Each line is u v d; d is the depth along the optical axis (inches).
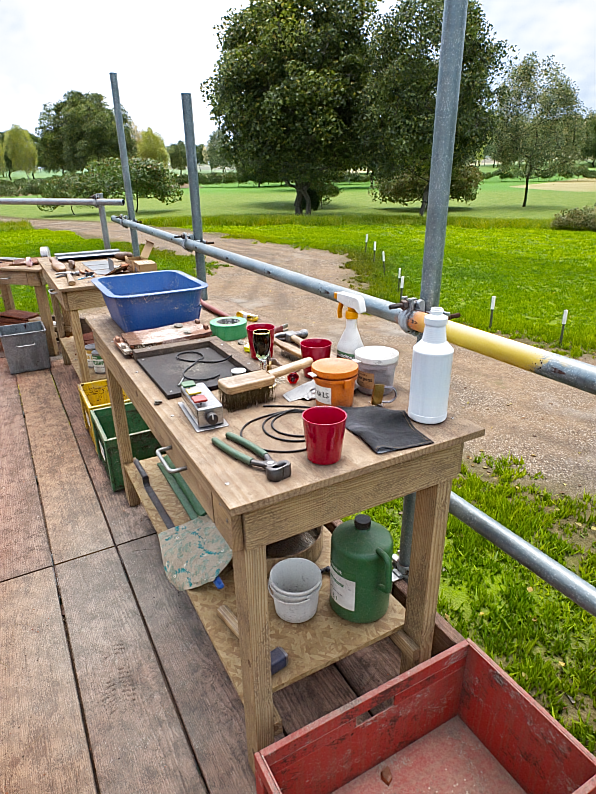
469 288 707.88
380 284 731.13
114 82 140.53
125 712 58.24
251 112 1825.77
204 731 56.14
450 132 46.33
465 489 269.16
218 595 62.13
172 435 45.85
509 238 1213.85
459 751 53.16
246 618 42.70
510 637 185.49
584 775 42.94
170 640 67.04
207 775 52.07
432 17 1489.71
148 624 69.45
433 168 47.89
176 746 54.73
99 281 79.69
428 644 56.41
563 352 466.07
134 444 96.34
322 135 1775.23
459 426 46.08
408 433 44.73
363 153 1860.66
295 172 1927.73
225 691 60.38
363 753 50.06
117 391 85.22
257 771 43.09
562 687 169.02
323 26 1768.21
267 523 38.97
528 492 269.86
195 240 107.50
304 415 40.47
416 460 44.49
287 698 59.51
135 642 66.84
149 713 58.10
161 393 53.84
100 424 106.33
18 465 107.53
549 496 263.45
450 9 42.90
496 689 50.22
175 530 73.08
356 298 53.20
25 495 97.54
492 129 1694.40
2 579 77.52
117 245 1169.01
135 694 60.22
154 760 53.47
